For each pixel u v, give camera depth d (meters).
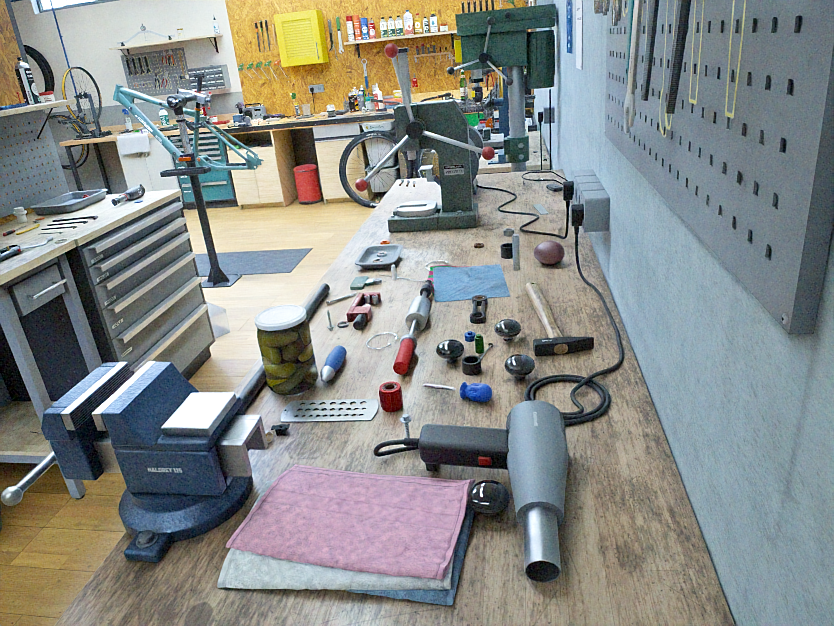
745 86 0.467
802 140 0.376
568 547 0.669
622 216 1.141
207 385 2.974
